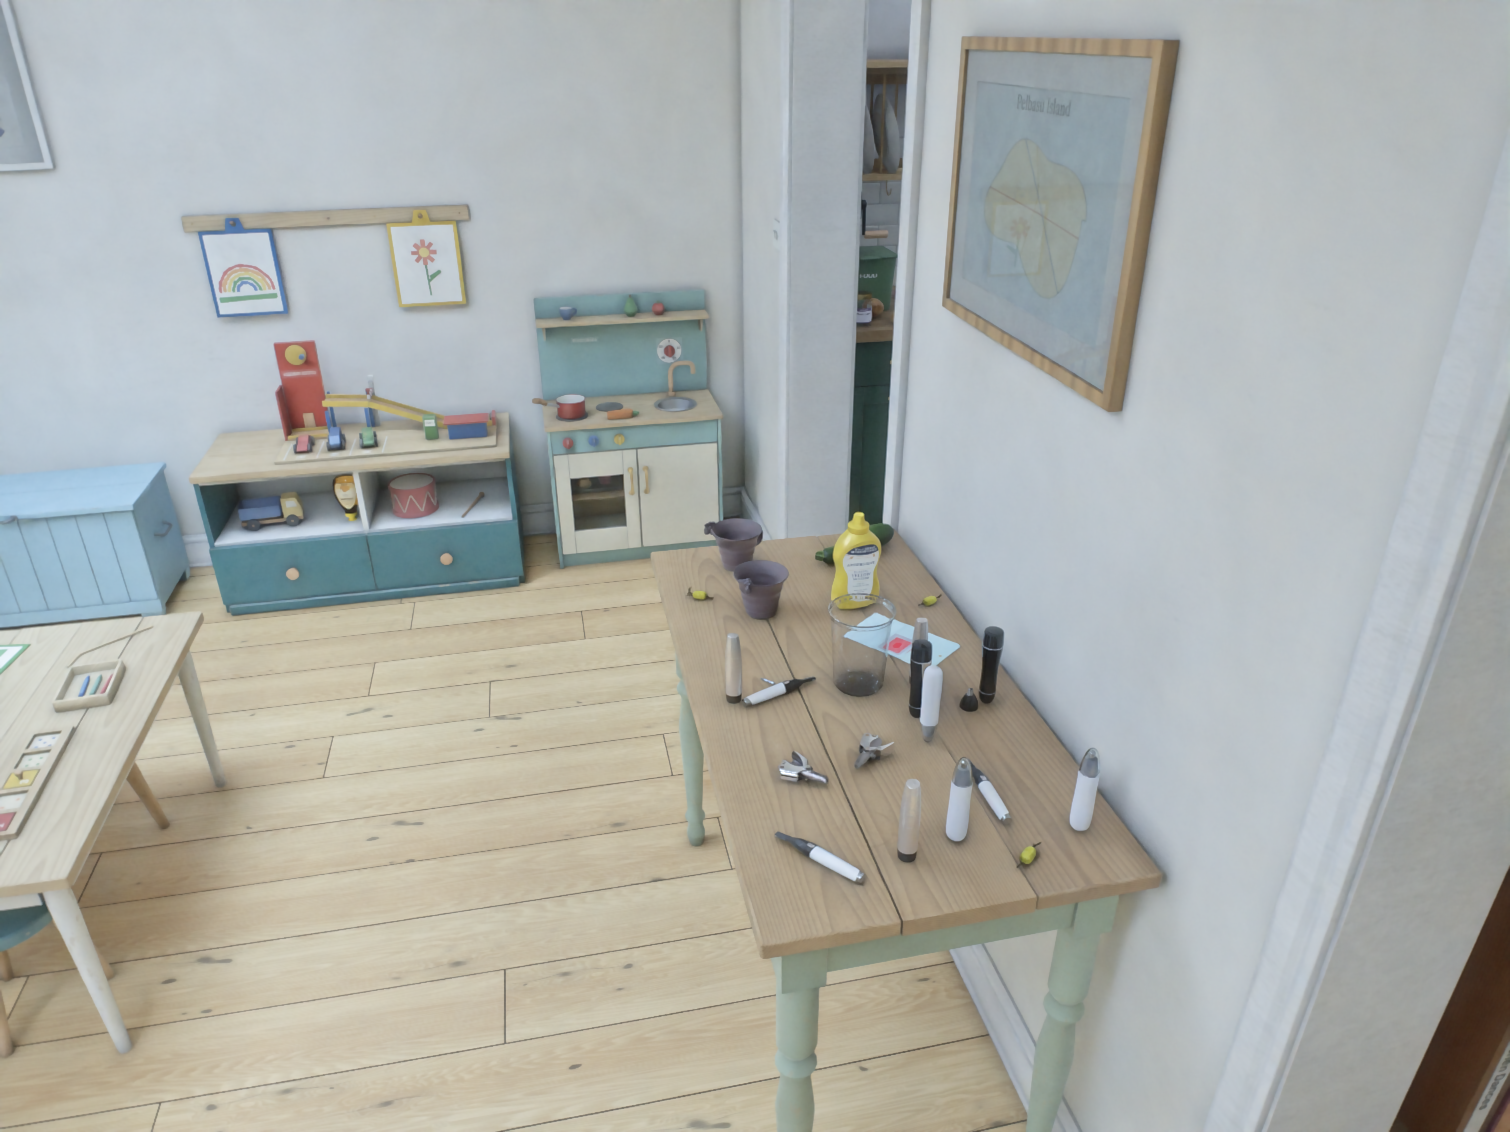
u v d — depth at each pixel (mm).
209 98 3232
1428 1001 1195
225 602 3527
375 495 3748
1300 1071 1200
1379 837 1032
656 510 3836
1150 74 1233
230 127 3280
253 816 2641
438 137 3428
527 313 3749
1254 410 1148
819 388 3317
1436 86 871
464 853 2527
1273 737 1170
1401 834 1038
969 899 1353
